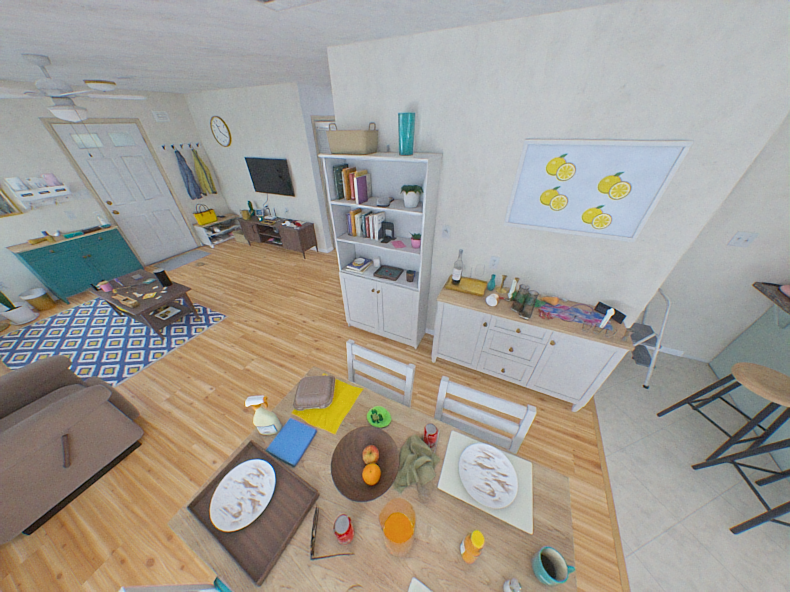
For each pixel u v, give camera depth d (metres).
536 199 1.718
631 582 1.311
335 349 2.689
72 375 1.906
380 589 0.812
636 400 2.159
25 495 1.425
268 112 3.681
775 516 1.322
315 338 2.831
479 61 1.487
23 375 1.694
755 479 1.677
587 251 1.759
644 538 1.448
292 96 3.395
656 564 1.363
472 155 1.756
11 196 3.018
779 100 1.125
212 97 3.974
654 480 1.680
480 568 0.847
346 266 2.587
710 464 1.642
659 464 1.757
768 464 1.749
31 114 3.002
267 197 4.614
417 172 1.966
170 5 1.136
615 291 1.815
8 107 2.863
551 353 1.857
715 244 2.009
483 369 2.235
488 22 1.386
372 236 2.280
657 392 2.219
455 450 1.147
